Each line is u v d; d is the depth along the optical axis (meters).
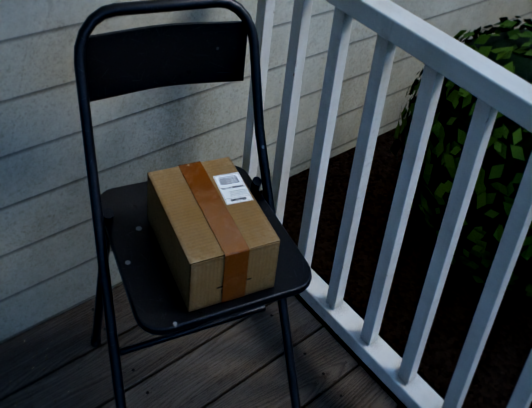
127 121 1.628
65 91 1.469
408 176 1.363
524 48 1.710
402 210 1.402
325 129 1.523
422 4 2.285
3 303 1.616
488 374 1.690
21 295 1.643
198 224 1.208
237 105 1.873
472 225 1.695
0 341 1.663
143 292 1.209
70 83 1.468
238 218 1.237
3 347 1.651
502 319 1.845
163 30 1.346
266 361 1.737
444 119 1.725
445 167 1.715
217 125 1.854
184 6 1.329
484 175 1.591
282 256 1.332
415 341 1.476
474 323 1.329
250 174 1.821
